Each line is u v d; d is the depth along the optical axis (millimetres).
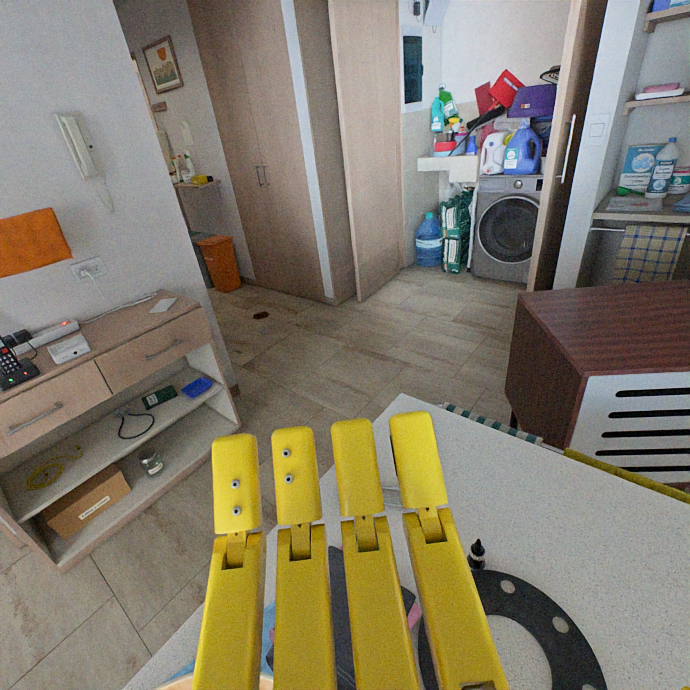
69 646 1249
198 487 1742
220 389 1794
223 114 2971
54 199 1383
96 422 1676
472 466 755
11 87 1225
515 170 2720
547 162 1864
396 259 3511
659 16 1468
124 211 1571
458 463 766
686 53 1657
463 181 3203
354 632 94
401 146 3154
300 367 2472
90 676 1170
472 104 3279
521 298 1273
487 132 3061
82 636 1270
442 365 2293
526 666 485
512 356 1400
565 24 2680
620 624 510
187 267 1848
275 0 2236
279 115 2618
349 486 116
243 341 2871
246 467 119
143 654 1202
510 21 2865
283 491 116
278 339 2828
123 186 1545
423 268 3649
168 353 1507
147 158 1588
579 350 981
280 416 2087
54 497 1343
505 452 774
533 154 2754
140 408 1722
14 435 1177
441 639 91
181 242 1793
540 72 2892
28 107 1267
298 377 2380
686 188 1777
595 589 548
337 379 2309
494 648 89
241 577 106
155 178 1632
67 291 1487
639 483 722
